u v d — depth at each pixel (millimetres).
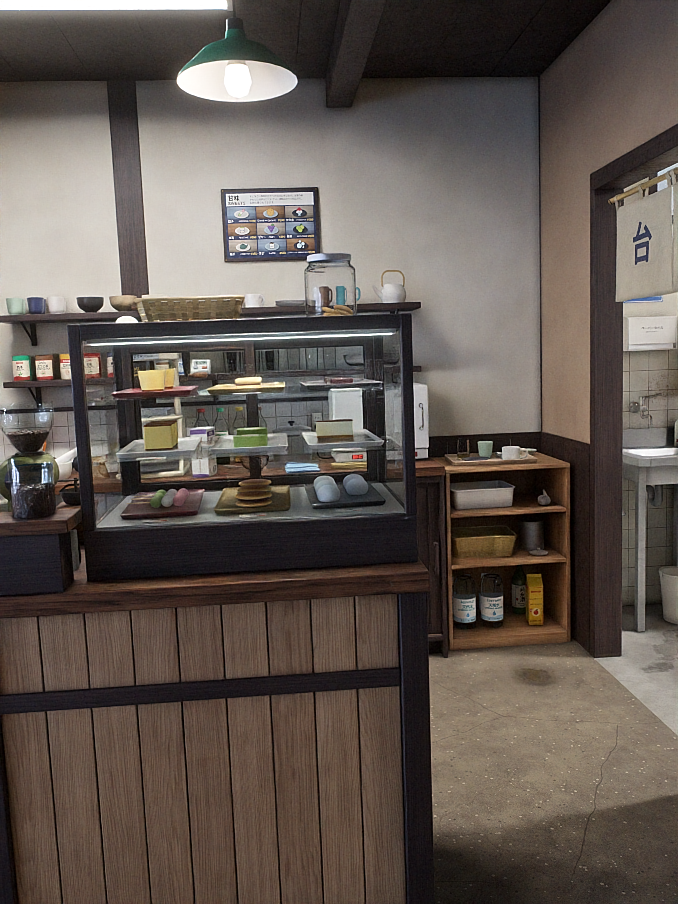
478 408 3901
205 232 3695
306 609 1674
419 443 3505
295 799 1721
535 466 3497
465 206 3782
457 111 3728
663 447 3925
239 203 3681
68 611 1583
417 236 3779
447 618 3571
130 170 3630
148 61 3370
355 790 1730
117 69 3448
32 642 1633
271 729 1699
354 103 3684
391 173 3735
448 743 2713
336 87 3399
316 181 3711
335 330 1648
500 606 3675
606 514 3335
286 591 1616
